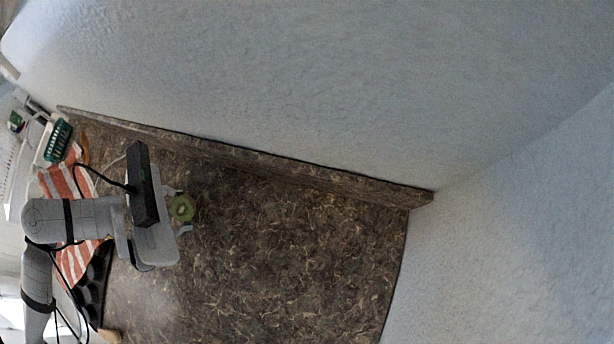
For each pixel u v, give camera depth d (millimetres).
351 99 162
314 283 352
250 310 333
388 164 259
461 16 70
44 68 172
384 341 291
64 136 446
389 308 335
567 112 75
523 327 72
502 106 109
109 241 364
